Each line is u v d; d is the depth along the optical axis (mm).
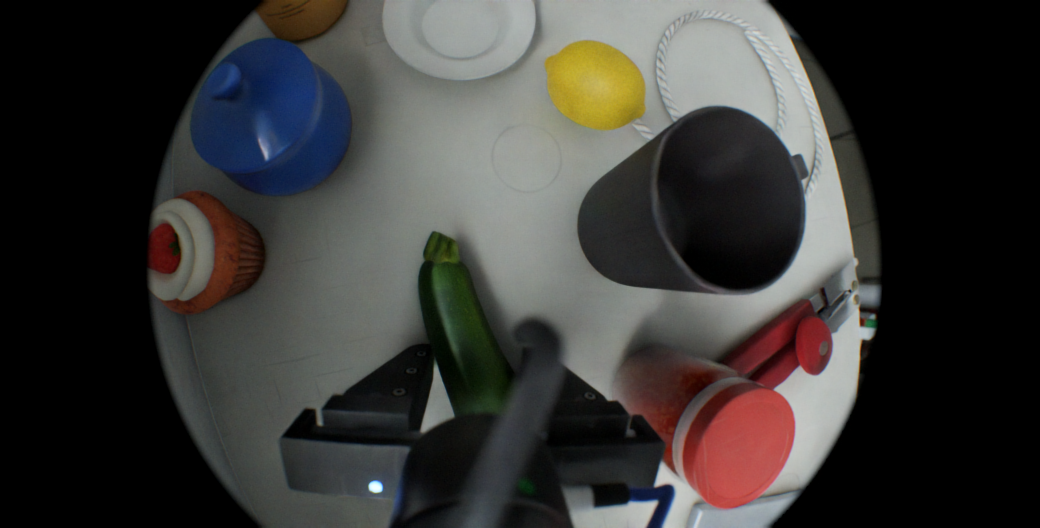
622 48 240
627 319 235
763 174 152
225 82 118
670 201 227
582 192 233
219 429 198
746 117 132
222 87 118
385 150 217
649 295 237
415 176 219
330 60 213
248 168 143
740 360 229
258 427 202
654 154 126
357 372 212
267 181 161
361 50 216
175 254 138
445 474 84
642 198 131
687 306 241
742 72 253
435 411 217
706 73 248
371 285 214
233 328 202
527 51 230
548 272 229
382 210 216
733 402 138
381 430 118
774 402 141
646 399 184
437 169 221
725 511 229
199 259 147
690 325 241
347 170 214
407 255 217
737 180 170
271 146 143
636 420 136
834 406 260
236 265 165
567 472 119
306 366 208
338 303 211
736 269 160
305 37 204
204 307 160
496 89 227
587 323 231
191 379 192
